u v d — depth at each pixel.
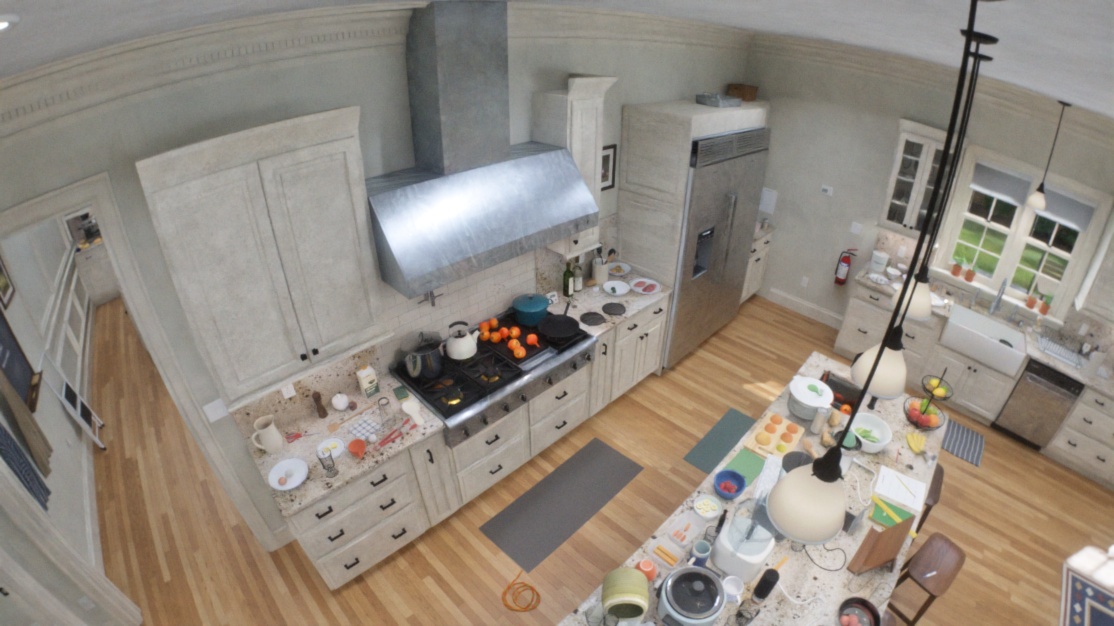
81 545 2.260
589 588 2.722
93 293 5.373
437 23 2.007
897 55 3.321
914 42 1.835
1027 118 2.922
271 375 2.083
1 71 0.778
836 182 4.563
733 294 4.873
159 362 1.919
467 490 3.044
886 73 3.718
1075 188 2.801
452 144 2.361
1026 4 0.531
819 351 4.791
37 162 1.228
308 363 2.212
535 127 3.048
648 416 4.015
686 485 3.393
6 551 1.368
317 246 2.030
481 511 3.201
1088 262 2.890
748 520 1.903
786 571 1.844
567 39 2.935
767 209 5.272
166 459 3.349
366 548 2.564
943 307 3.789
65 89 1.180
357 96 2.182
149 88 1.458
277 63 1.820
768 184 5.141
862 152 4.235
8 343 2.265
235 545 2.783
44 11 0.474
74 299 4.444
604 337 3.498
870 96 3.942
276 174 1.775
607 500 3.287
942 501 3.061
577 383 3.481
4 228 1.193
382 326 2.456
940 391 2.377
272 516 2.722
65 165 1.324
